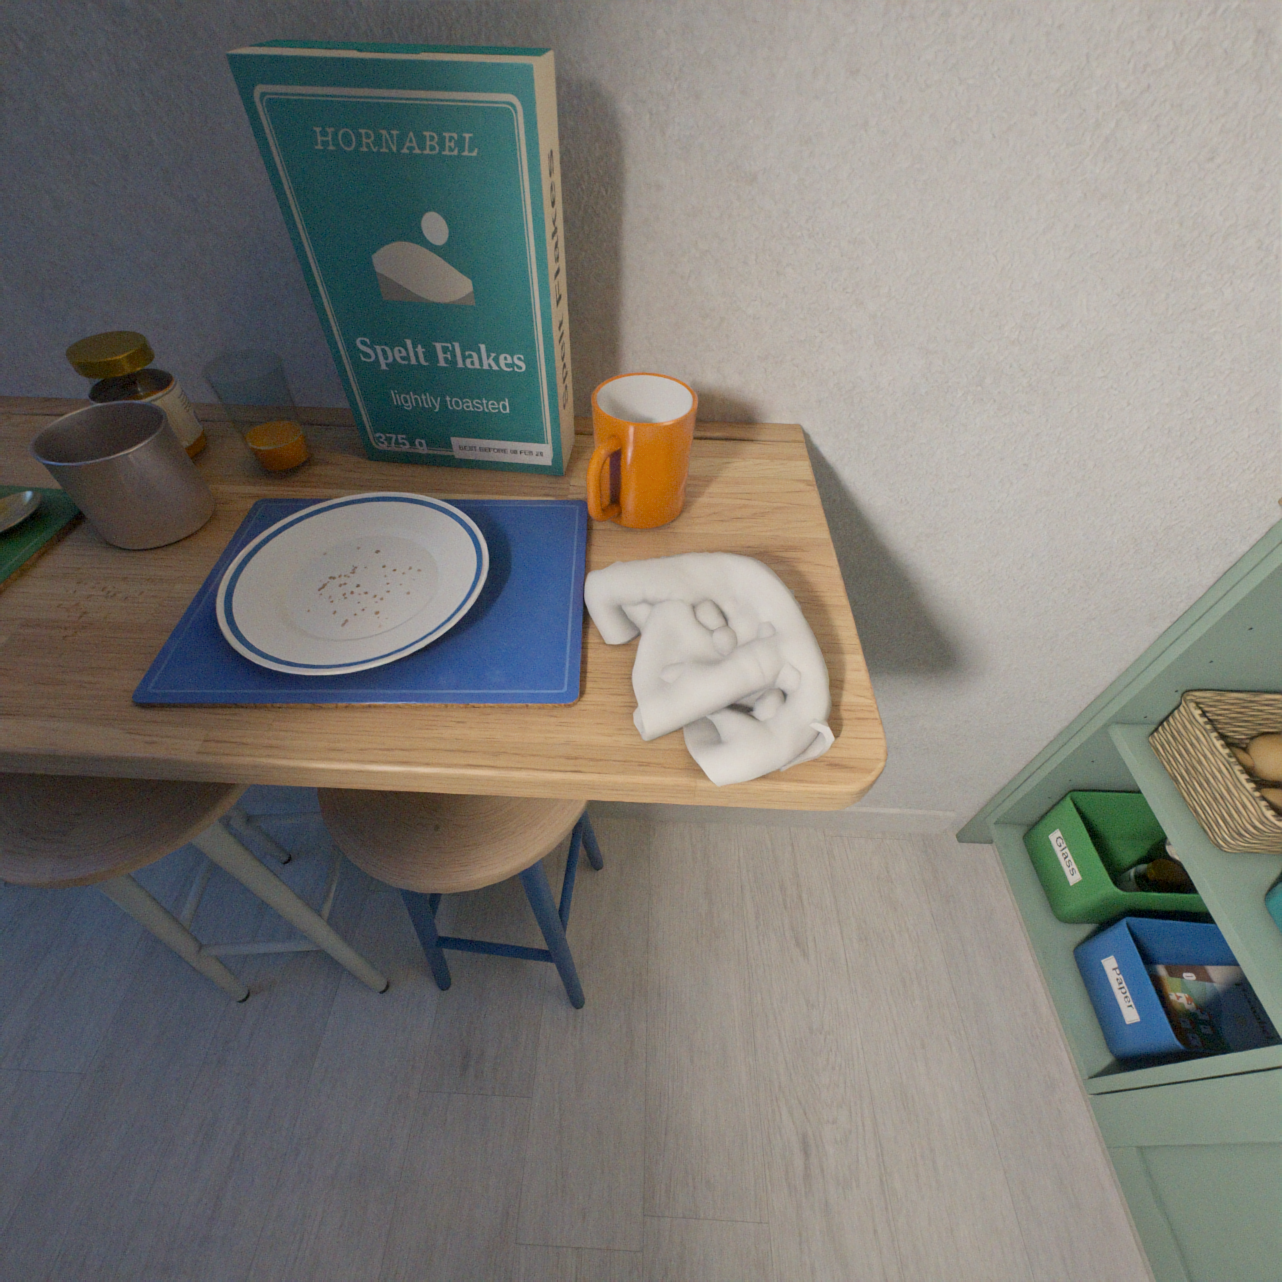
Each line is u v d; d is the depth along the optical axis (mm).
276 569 441
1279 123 430
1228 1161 703
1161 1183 787
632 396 487
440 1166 939
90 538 486
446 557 452
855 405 601
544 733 373
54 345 592
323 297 454
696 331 555
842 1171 942
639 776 355
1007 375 572
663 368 582
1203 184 458
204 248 522
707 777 355
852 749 369
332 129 376
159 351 592
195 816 621
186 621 422
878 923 1183
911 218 483
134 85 443
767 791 355
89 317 570
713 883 1230
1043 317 533
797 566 475
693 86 430
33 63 436
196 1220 896
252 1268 865
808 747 364
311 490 531
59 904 1186
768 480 550
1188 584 757
